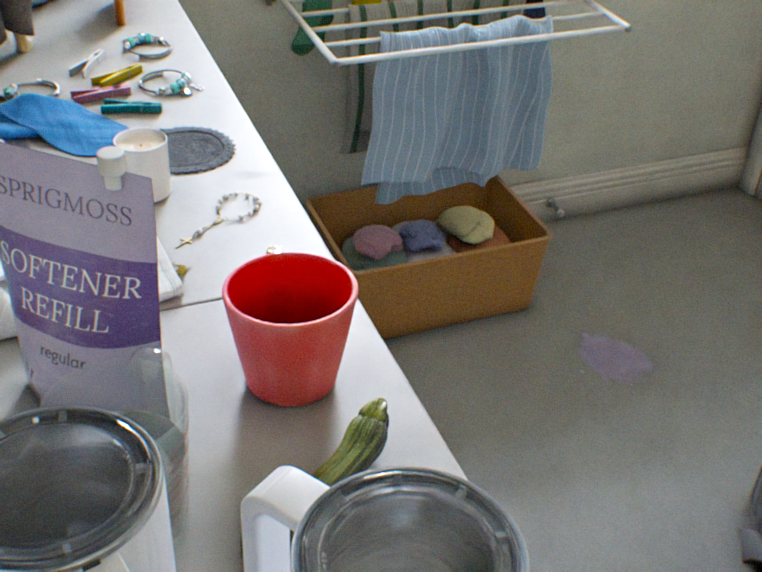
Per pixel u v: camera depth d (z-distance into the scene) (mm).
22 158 718
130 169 1072
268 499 473
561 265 2649
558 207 2808
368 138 2275
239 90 2282
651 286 2585
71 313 752
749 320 2481
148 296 741
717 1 2627
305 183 2484
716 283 2606
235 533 731
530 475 2033
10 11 1360
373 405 790
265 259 852
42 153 708
